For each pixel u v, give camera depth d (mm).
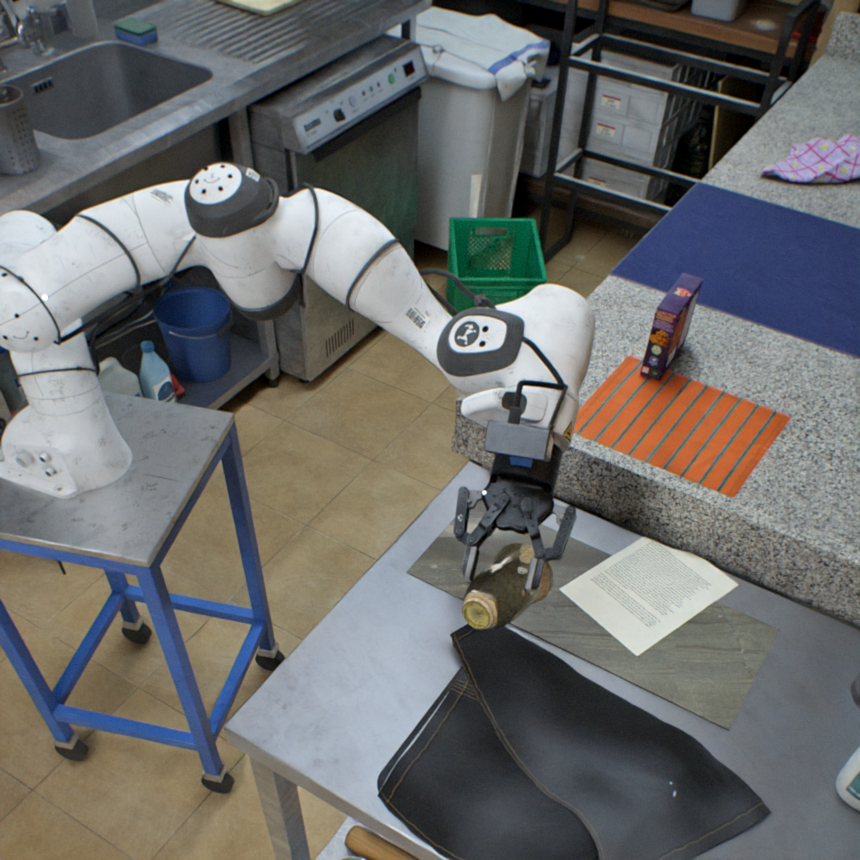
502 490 1013
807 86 2360
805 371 1580
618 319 1665
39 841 1915
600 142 3248
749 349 1616
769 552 1257
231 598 2347
